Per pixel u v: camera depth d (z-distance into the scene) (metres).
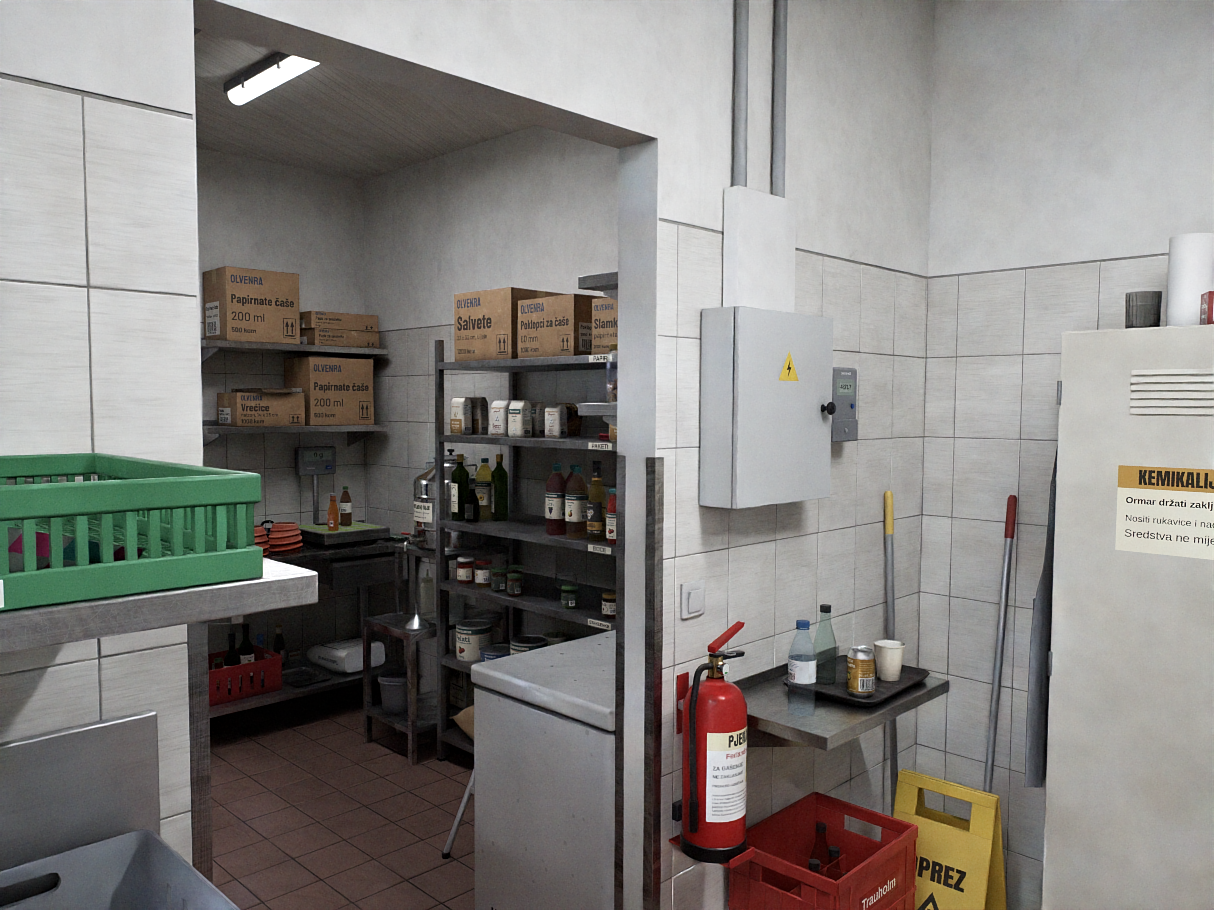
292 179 5.012
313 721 4.707
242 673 4.422
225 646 4.869
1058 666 2.282
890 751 2.825
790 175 2.385
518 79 1.742
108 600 0.781
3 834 1.179
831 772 2.668
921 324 2.934
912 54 2.812
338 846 3.380
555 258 4.188
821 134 2.479
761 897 2.234
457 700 4.427
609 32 1.904
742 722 2.050
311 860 3.276
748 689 2.333
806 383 2.277
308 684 4.648
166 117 1.301
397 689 4.317
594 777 2.335
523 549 4.430
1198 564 2.062
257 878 3.148
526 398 4.370
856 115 2.600
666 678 2.128
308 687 4.616
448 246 4.760
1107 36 2.558
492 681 2.618
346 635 5.371
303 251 5.076
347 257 5.265
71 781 1.232
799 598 2.507
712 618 2.239
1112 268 2.572
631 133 1.988
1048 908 2.322
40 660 1.221
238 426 4.561
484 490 4.111
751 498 2.136
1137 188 2.520
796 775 2.537
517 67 1.739
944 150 2.896
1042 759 2.362
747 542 2.326
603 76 1.898
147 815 1.303
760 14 2.264
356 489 5.374
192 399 1.344
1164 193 2.475
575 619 3.511
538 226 4.261
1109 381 2.175
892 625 2.806
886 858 2.250
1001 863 2.480
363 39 1.511
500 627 4.581
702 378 2.153
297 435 5.100
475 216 4.591
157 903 1.247
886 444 2.809
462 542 4.318
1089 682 2.233
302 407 4.787
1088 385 2.208
